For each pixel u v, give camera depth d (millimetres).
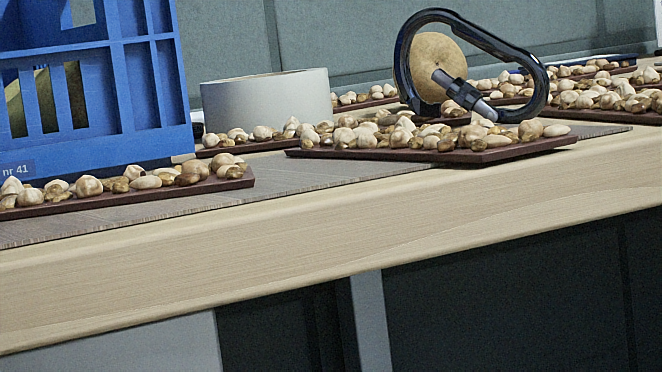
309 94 1033
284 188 649
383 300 1355
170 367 601
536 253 1543
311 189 643
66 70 861
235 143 910
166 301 571
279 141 895
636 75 1051
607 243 1594
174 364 602
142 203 661
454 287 1490
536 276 1545
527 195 661
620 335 1612
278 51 1369
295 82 1024
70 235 587
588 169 679
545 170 665
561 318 1566
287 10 1369
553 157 669
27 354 569
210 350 610
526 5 1516
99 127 851
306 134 806
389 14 1429
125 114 849
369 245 618
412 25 866
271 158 817
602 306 1596
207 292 580
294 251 599
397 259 626
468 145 675
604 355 1601
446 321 1487
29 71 827
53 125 863
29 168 821
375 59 1423
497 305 1520
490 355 1519
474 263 1501
